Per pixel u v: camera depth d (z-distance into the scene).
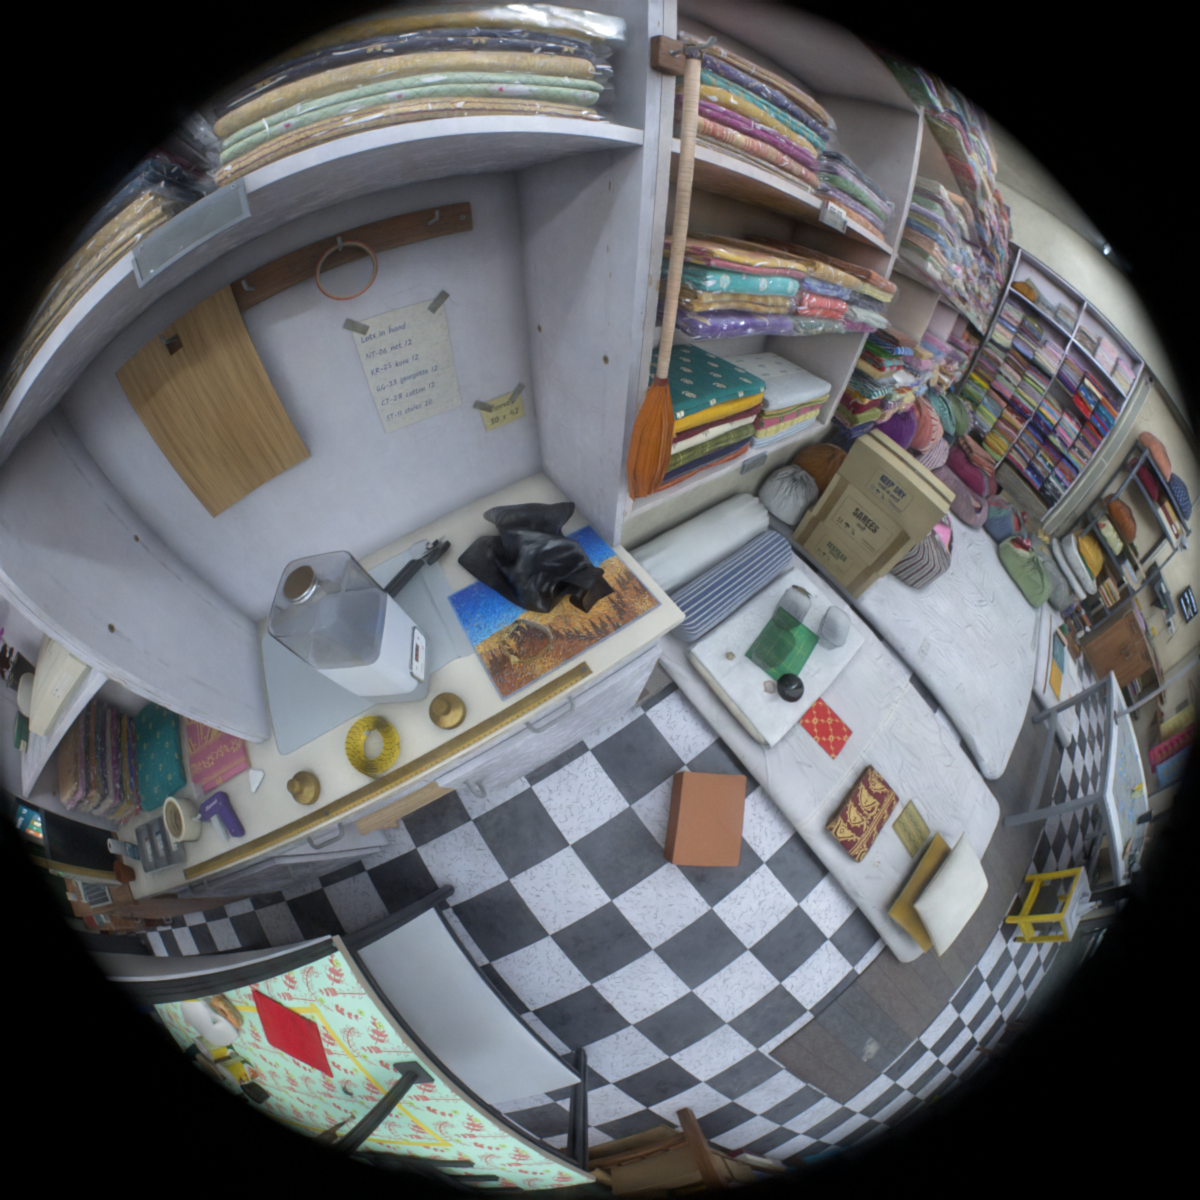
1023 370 1.120
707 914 0.872
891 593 1.479
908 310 0.843
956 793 0.906
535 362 0.588
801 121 0.143
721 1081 0.390
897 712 1.150
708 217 0.483
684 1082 0.413
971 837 0.767
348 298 0.311
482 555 0.669
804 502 1.552
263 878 0.502
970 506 1.713
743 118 0.148
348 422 0.484
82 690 0.140
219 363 0.253
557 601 0.618
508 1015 0.527
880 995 0.493
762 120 0.148
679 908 0.893
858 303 0.476
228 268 0.181
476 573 0.667
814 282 0.366
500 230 0.372
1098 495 0.901
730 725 1.172
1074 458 0.981
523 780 1.149
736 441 0.699
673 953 0.795
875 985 0.538
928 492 0.957
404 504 0.679
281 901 0.748
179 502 0.340
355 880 0.879
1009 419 1.469
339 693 0.537
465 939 0.810
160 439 0.244
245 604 0.559
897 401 0.915
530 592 0.606
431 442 0.615
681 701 1.313
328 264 0.271
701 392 0.555
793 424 0.811
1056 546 1.298
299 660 0.566
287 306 0.285
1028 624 1.345
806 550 1.651
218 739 0.445
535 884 0.946
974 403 1.718
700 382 0.583
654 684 1.282
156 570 0.315
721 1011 0.627
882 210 0.307
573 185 0.259
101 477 0.187
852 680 1.245
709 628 1.288
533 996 0.695
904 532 1.099
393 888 0.887
